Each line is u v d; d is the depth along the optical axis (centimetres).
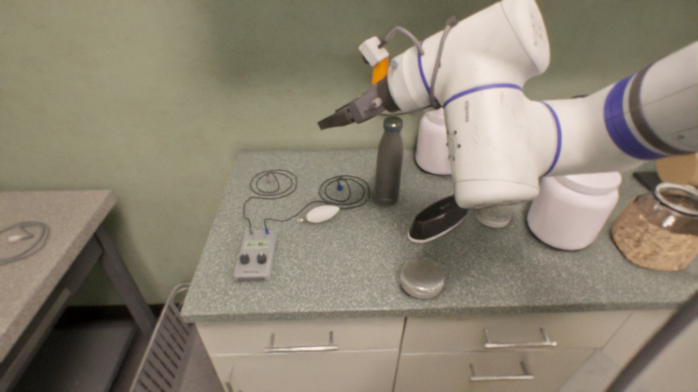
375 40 56.7
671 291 75.9
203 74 102.6
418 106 53.6
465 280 77.9
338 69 103.0
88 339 142.8
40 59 98.6
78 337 143.5
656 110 34.6
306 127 113.9
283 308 72.3
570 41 100.5
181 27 94.9
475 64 44.7
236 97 107.1
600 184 74.2
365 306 72.7
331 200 98.6
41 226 101.1
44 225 101.4
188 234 140.3
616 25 98.3
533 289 76.2
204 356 156.9
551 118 44.1
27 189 124.7
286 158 114.7
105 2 90.7
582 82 107.9
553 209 79.8
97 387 128.7
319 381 95.5
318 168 110.5
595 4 94.9
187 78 103.1
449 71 47.1
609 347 89.8
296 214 93.5
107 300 163.5
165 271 152.9
